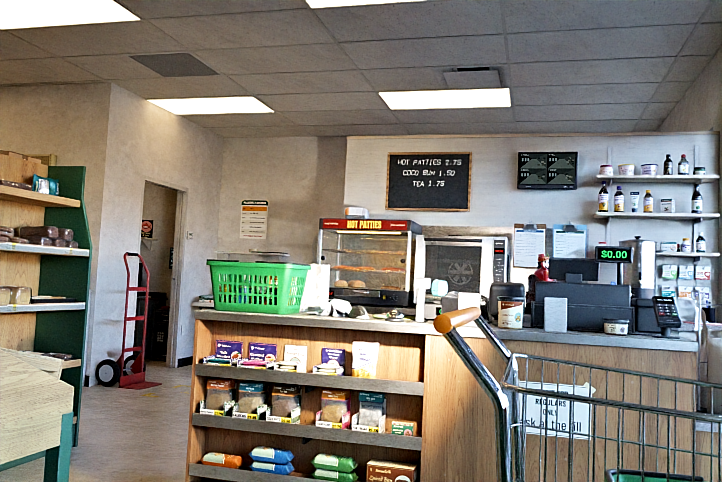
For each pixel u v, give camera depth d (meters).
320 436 2.756
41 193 3.695
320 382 2.775
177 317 7.376
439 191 4.985
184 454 3.840
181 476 3.420
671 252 4.350
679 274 4.490
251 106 6.712
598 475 2.470
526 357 1.392
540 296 2.771
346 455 2.857
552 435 2.522
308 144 8.018
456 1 4.038
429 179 5.012
